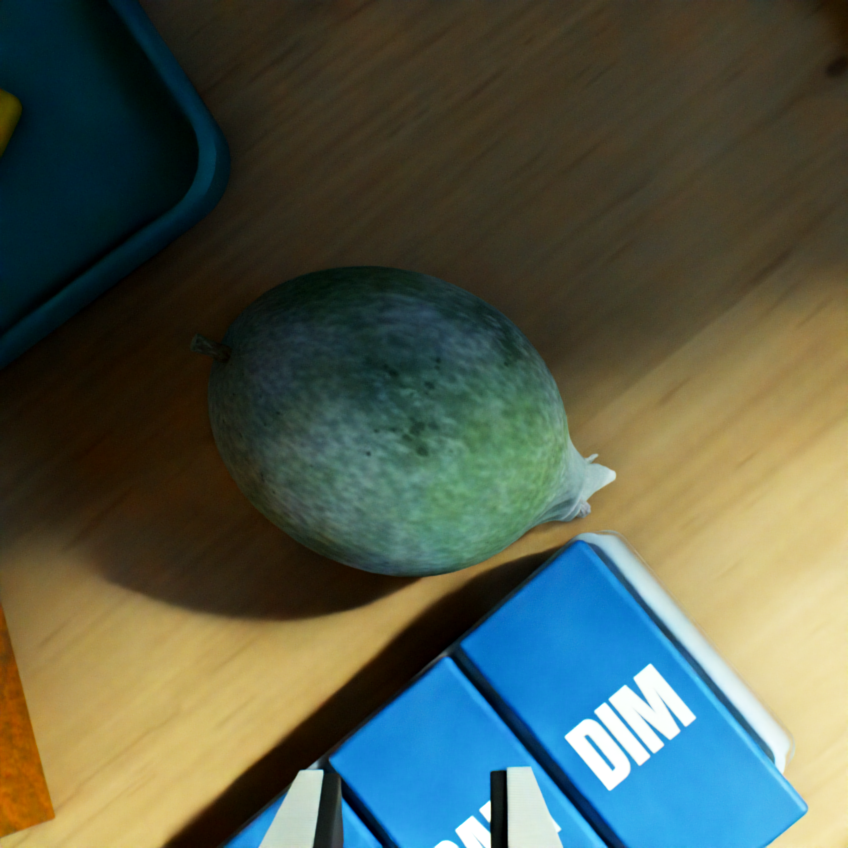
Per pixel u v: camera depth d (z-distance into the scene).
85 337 0.411
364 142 0.399
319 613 0.399
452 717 0.364
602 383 0.387
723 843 0.353
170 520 0.406
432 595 0.394
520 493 0.355
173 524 0.406
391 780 0.366
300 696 0.399
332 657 0.398
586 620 0.359
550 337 0.390
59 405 0.412
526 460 0.353
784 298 0.380
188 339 0.406
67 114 0.410
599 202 0.388
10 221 0.413
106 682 0.409
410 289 0.353
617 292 0.387
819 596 0.377
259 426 0.347
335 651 0.398
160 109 0.406
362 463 0.343
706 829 0.353
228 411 0.351
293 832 0.238
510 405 0.350
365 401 0.342
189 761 0.404
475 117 0.394
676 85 0.386
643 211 0.386
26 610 0.413
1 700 0.402
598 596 0.359
